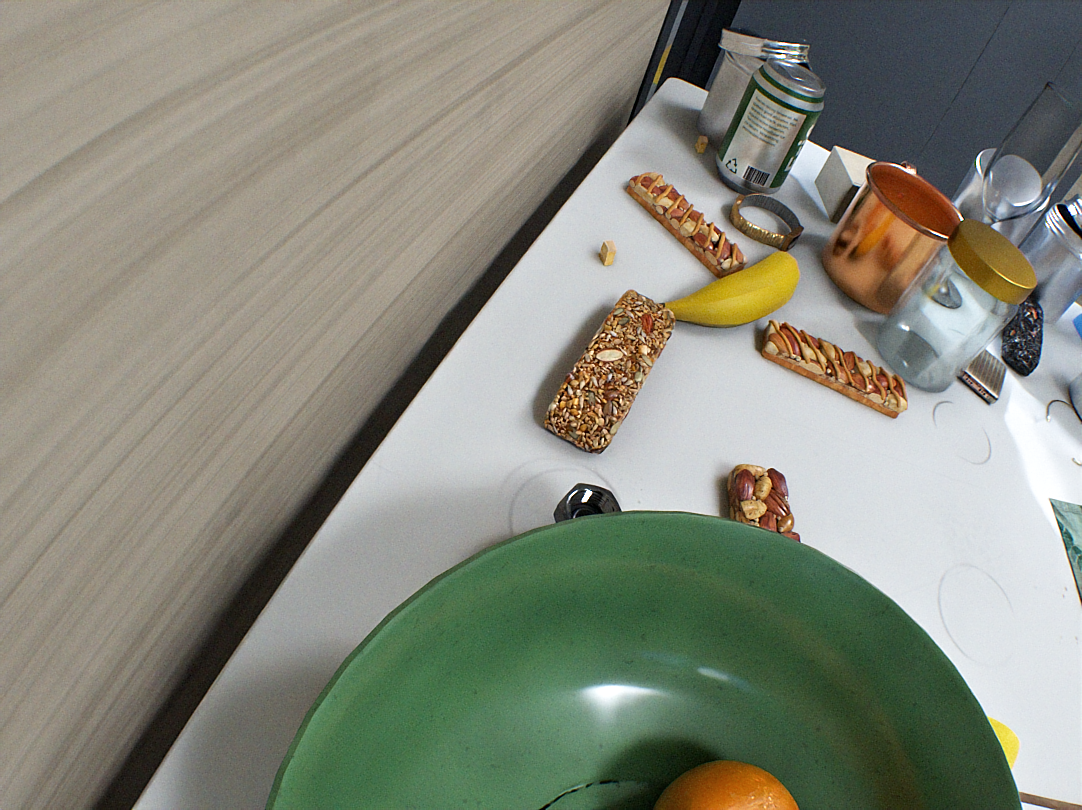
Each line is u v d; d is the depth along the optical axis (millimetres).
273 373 264
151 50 127
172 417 206
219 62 150
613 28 505
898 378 459
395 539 314
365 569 302
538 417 378
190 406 214
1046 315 608
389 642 191
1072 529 436
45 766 194
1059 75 1185
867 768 251
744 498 361
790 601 254
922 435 452
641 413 398
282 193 210
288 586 287
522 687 258
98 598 201
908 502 409
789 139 526
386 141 261
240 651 264
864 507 397
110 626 214
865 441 432
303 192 222
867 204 487
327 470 377
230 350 224
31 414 142
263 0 152
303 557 297
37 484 153
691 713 274
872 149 1526
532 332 415
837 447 422
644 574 253
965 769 216
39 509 157
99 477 179
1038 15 1125
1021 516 430
